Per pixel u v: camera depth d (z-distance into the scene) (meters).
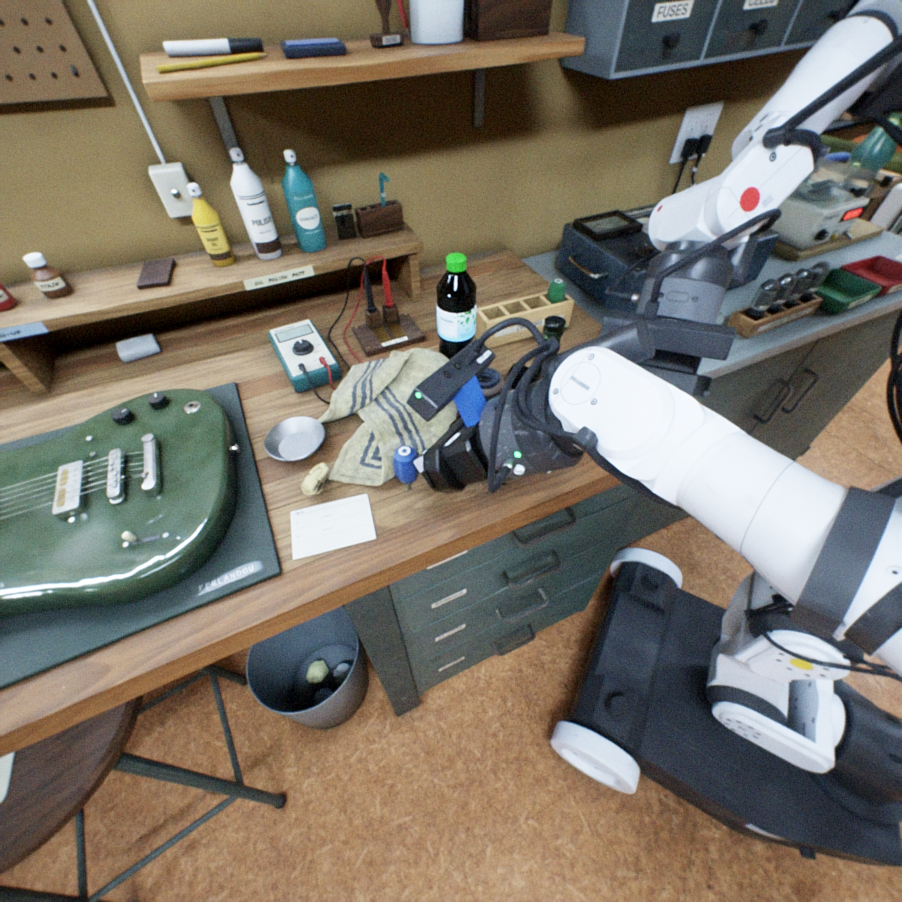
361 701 1.238
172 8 0.644
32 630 0.504
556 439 0.396
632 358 0.379
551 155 1.020
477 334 0.862
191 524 0.539
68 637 0.498
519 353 0.837
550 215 1.124
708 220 0.475
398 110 0.835
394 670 0.953
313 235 0.816
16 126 0.657
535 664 1.315
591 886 1.016
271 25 0.694
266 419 0.731
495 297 0.972
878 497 0.243
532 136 0.973
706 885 1.017
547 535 0.723
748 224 0.432
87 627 0.505
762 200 0.461
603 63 0.809
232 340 0.879
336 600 0.553
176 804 1.123
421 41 0.691
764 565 0.263
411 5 0.673
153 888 1.030
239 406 0.741
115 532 0.534
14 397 0.775
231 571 0.545
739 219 0.462
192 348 0.863
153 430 0.645
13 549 0.522
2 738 0.451
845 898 1.007
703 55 0.856
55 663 0.482
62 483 0.567
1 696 0.469
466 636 1.022
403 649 0.890
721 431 0.292
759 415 1.178
